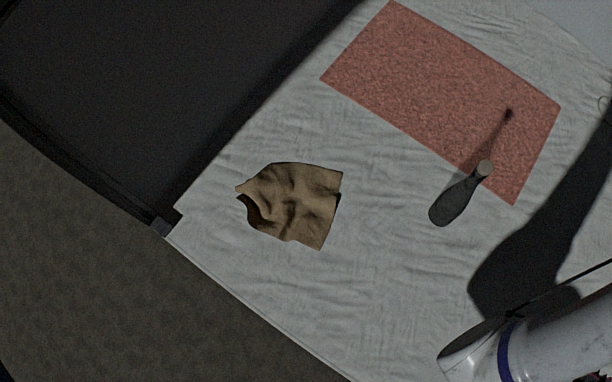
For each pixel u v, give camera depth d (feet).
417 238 3.448
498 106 3.779
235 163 3.663
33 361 5.534
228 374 5.588
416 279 3.352
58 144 1.966
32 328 5.716
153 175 3.272
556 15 4.039
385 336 3.226
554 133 3.711
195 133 3.459
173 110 2.989
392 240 3.448
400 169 3.623
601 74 3.934
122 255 6.097
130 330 5.764
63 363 5.567
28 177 6.513
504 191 3.537
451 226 3.471
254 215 3.491
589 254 3.362
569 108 3.793
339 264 3.399
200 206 3.556
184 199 3.576
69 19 1.660
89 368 5.566
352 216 3.511
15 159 6.632
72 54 1.837
